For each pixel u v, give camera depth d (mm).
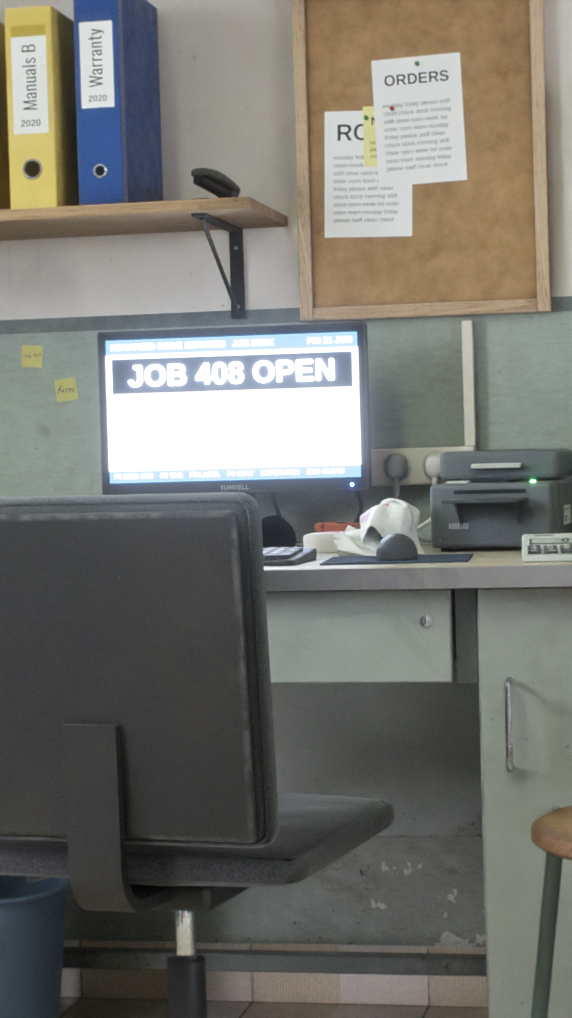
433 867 3562
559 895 2897
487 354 3516
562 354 3492
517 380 3508
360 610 2938
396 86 3515
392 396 3550
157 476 3459
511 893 2909
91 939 3684
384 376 3551
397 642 2929
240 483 3440
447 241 3508
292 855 2575
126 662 2531
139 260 3627
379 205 3527
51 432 3668
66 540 2537
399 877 3574
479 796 3460
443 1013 3514
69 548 2537
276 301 3583
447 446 3534
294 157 3569
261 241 3585
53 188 3347
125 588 2520
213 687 2498
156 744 2532
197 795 2522
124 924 3672
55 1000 3270
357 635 2940
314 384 3416
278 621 2961
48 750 2580
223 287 3600
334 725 3504
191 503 2512
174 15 3601
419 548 3206
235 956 3428
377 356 3552
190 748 2518
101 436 3472
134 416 3461
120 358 3461
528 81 3473
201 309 3609
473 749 3460
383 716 3487
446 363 3530
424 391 3539
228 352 3435
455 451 3367
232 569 2472
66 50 3421
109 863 2547
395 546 3001
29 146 3353
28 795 2597
